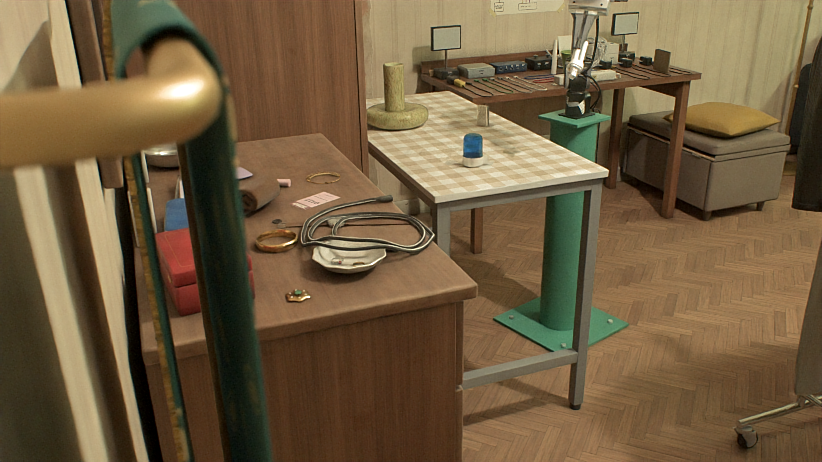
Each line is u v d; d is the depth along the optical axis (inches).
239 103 72.83
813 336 69.49
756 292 119.56
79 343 19.92
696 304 116.29
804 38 164.49
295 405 42.30
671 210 148.57
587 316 86.95
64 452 14.85
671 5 158.70
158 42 7.26
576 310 87.36
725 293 119.44
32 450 11.96
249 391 10.51
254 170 63.65
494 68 137.77
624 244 137.98
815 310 68.80
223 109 8.06
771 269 127.10
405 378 44.44
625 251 135.09
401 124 95.04
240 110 73.11
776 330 108.59
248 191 52.71
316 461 44.31
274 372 41.00
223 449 32.64
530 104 155.11
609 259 132.11
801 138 66.52
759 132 146.40
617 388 96.14
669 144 151.63
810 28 174.95
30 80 19.00
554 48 136.50
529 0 146.35
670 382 97.12
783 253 132.90
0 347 10.97
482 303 118.05
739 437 84.32
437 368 45.04
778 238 139.02
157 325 21.56
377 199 55.53
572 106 97.56
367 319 41.25
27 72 18.70
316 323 40.14
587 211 81.76
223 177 9.11
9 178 13.91
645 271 127.38
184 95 5.50
